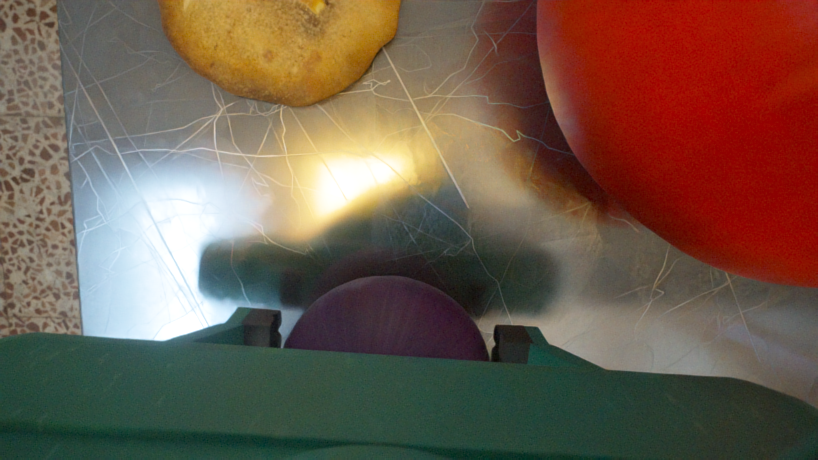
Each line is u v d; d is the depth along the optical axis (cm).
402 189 20.3
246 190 20.0
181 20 17.9
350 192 20.2
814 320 21.9
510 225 20.7
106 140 19.5
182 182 19.9
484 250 20.8
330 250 20.6
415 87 19.7
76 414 10.0
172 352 12.5
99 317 20.6
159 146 19.7
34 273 106.0
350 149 20.0
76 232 20.1
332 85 18.6
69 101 19.3
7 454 9.2
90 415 10.0
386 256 20.7
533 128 20.1
